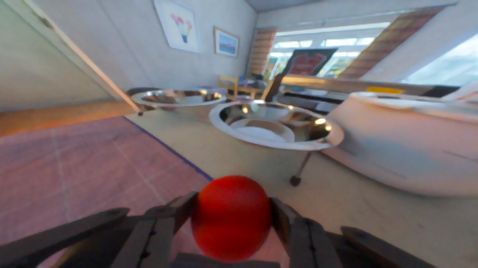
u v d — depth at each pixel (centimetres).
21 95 139.8
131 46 100.8
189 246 7.0
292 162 14.6
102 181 10.4
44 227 7.3
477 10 94.8
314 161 15.1
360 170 13.1
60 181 10.1
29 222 7.4
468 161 7.3
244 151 15.9
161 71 131.7
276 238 7.7
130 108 181.7
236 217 5.9
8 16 107.3
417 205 10.6
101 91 189.1
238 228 5.5
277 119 21.1
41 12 66.2
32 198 8.7
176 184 10.6
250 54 221.2
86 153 13.3
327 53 171.1
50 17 66.9
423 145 8.5
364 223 8.9
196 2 111.9
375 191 11.6
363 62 144.7
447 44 118.2
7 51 117.3
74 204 8.6
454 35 106.9
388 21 119.6
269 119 22.0
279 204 7.0
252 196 7.1
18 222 7.4
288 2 141.8
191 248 6.9
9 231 7.0
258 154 15.6
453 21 102.8
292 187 11.3
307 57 186.7
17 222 7.4
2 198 8.6
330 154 15.5
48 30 118.6
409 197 11.3
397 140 9.6
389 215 9.6
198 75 171.6
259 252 7.0
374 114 10.4
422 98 16.1
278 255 6.9
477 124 6.6
